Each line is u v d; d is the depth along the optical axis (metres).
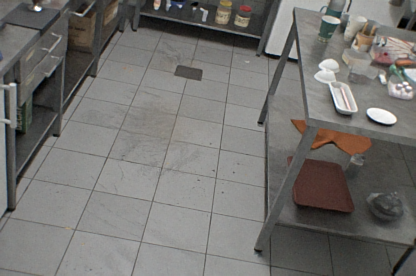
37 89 2.978
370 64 2.490
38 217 2.411
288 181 2.185
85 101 3.303
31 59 2.067
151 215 2.562
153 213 2.576
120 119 3.209
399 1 3.848
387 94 2.246
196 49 4.264
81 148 2.898
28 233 2.321
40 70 2.221
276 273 2.400
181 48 4.226
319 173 2.691
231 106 3.598
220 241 2.503
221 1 4.261
